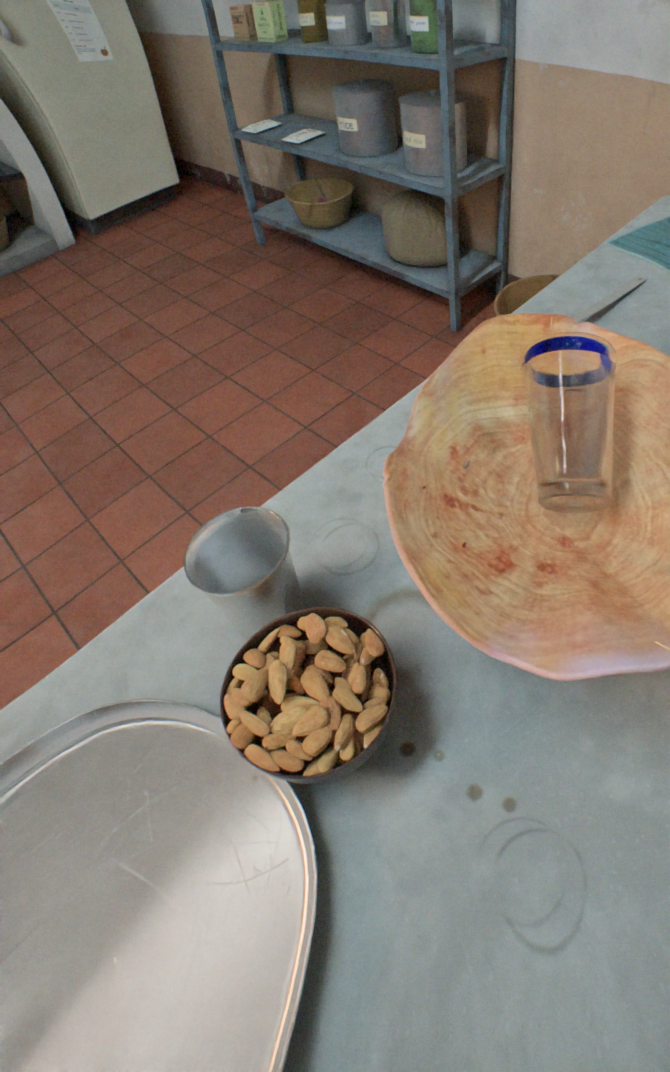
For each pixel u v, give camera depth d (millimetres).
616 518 510
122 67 2479
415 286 2325
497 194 2025
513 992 293
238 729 334
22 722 393
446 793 362
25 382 1894
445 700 409
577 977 296
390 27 1623
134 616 458
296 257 2524
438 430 520
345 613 401
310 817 348
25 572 1320
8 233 2723
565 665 320
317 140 2127
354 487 561
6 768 363
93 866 336
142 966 311
